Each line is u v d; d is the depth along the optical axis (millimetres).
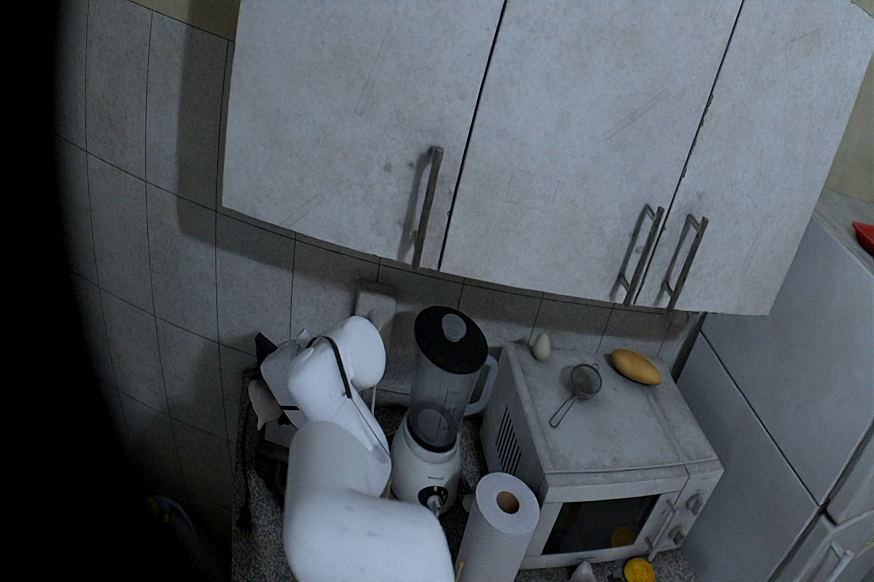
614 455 1038
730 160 955
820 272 1166
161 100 737
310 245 976
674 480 1055
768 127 972
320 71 617
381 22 638
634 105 837
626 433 1110
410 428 956
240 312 929
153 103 728
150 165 749
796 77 966
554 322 1305
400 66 666
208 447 952
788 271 1247
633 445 1087
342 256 1016
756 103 942
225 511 1018
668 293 954
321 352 522
